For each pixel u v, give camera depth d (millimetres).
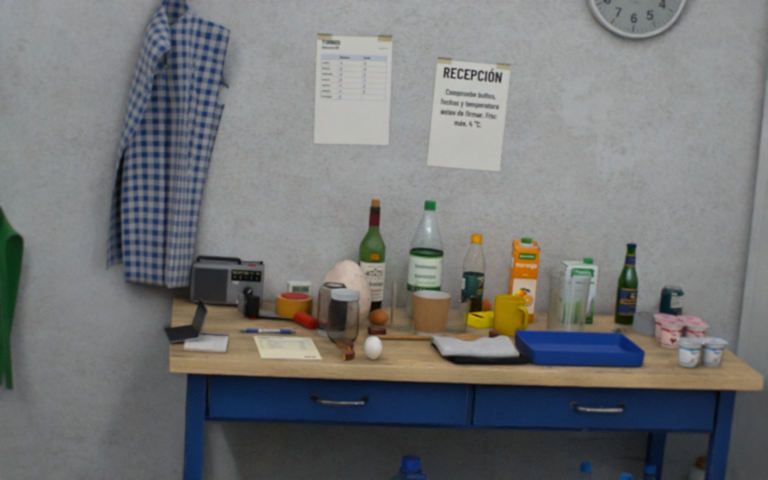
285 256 4194
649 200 4307
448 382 3643
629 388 3769
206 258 4097
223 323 3911
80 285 4131
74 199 4085
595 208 4290
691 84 4261
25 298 4116
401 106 4160
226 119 4102
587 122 4240
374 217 4078
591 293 4194
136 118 3938
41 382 4166
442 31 4137
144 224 4059
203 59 4024
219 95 4087
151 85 3897
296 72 4104
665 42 4227
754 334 4277
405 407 3698
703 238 4351
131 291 4154
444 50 4147
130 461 4243
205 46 4015
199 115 4053
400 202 4210
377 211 4076
